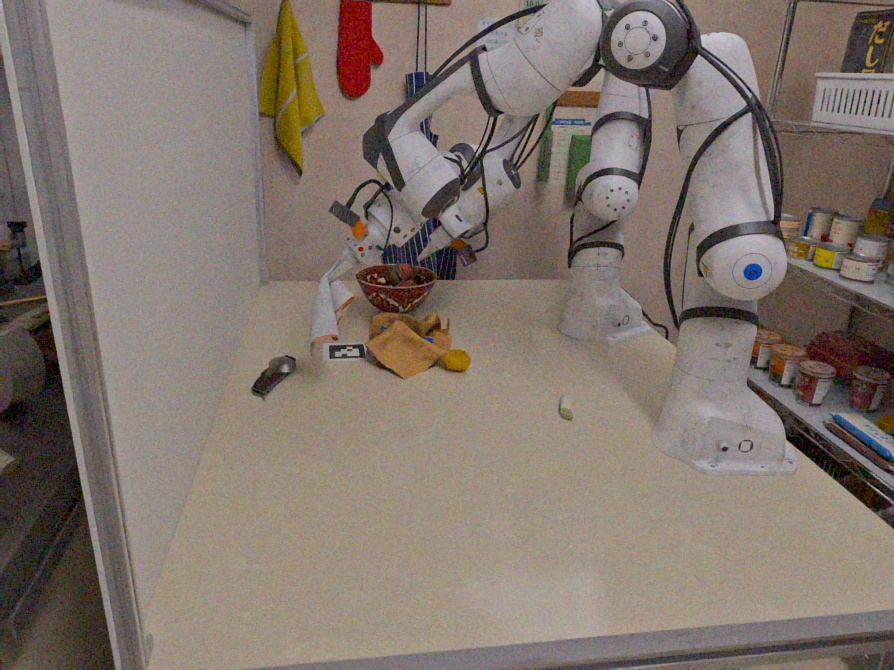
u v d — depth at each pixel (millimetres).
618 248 1484
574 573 820
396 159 1079
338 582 790
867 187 2043
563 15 923
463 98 2124
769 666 1600
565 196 2293
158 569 785
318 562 821
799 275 2351
